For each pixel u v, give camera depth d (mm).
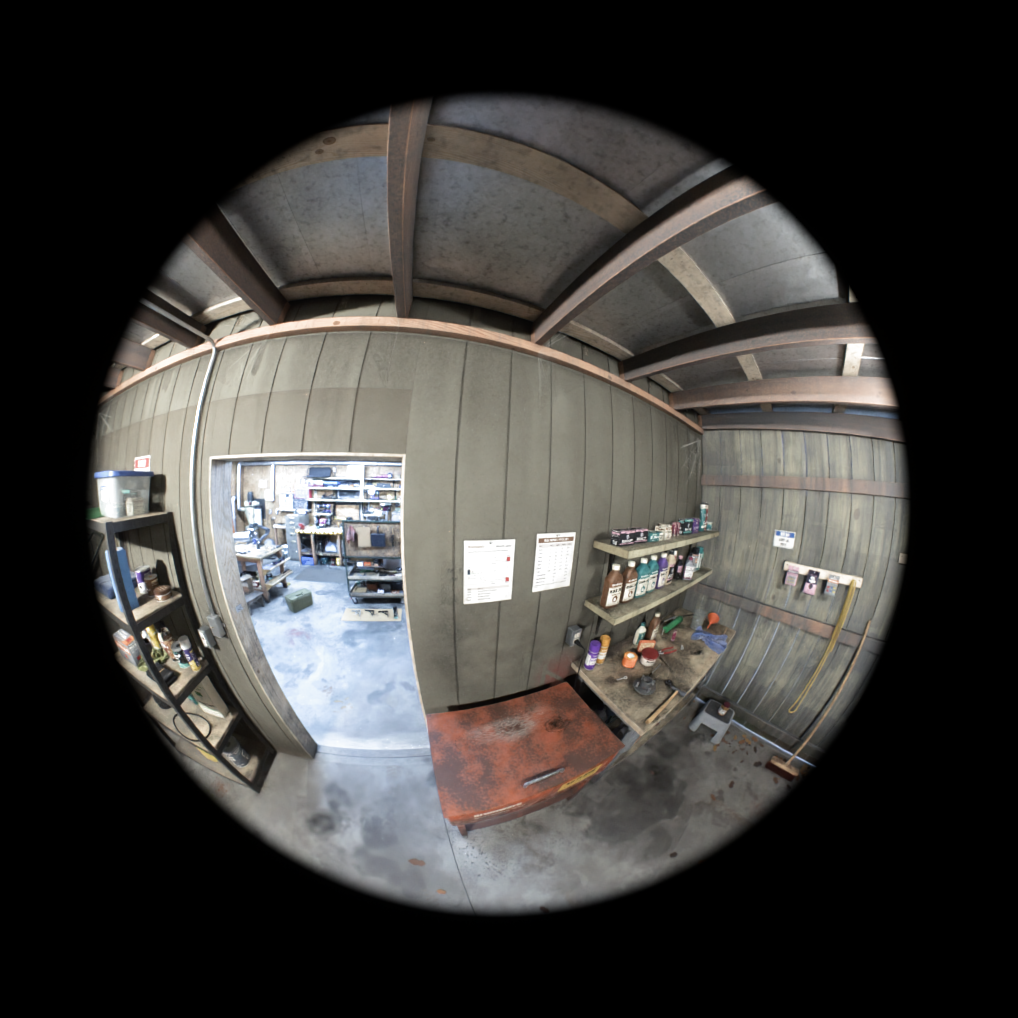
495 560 893
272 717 510
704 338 544
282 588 2719
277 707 550
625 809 405
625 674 942
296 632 1862
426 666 828
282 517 4230
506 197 234
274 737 483
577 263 457
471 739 621
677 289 413
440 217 297
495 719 741
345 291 526
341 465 4749
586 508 1036
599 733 610
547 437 934
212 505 461
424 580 806
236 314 354
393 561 3487
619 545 927
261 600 2032
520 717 754
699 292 359
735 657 950
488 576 888
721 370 753
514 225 334
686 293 409
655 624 1176
